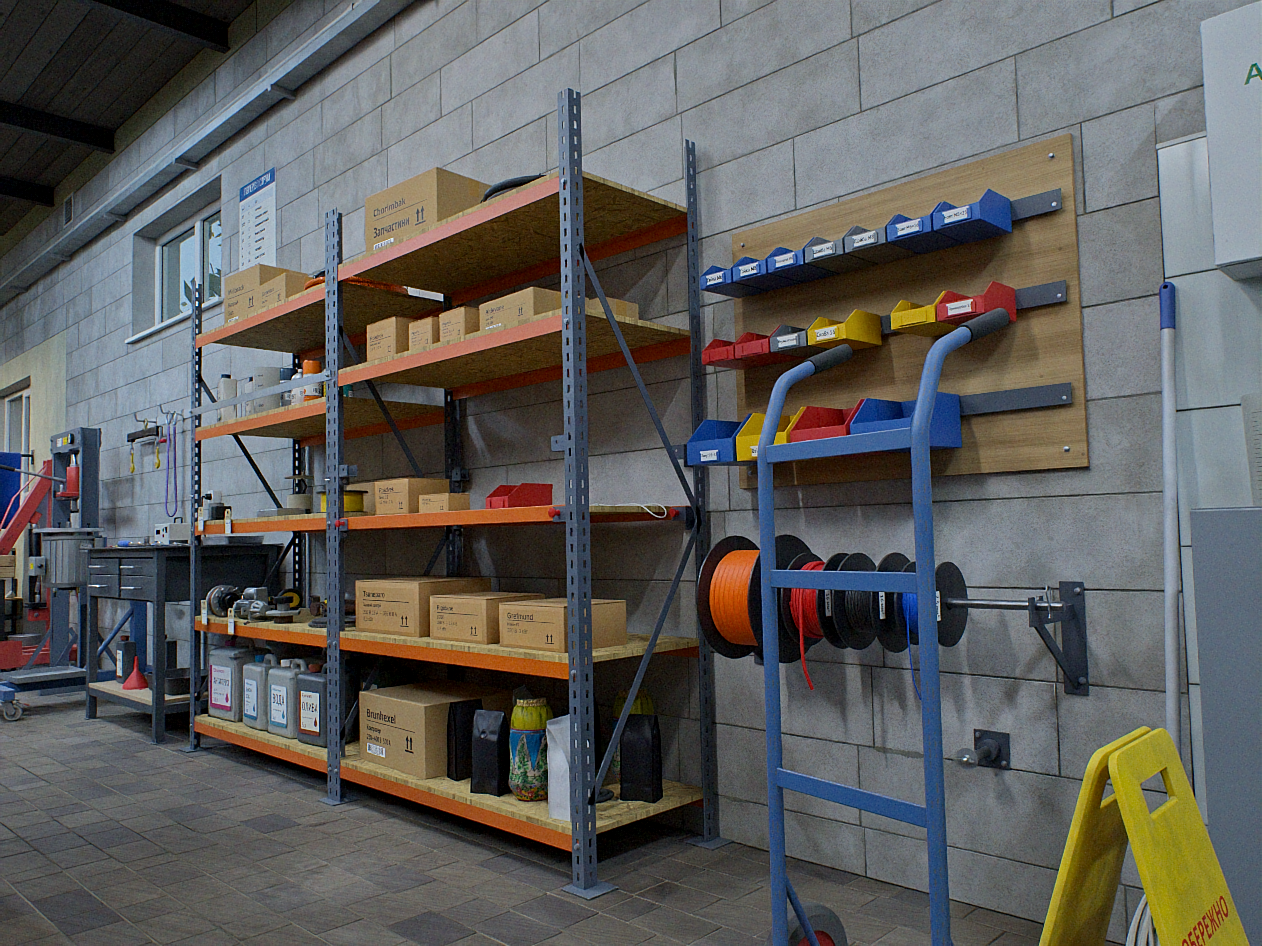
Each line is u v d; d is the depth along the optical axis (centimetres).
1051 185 204.8
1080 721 199.3
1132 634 192.7
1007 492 211.4
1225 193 170.0
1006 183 211.8
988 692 213.2
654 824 279.9
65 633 613.8
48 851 268.3
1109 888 116.3
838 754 239.7
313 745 334.9
